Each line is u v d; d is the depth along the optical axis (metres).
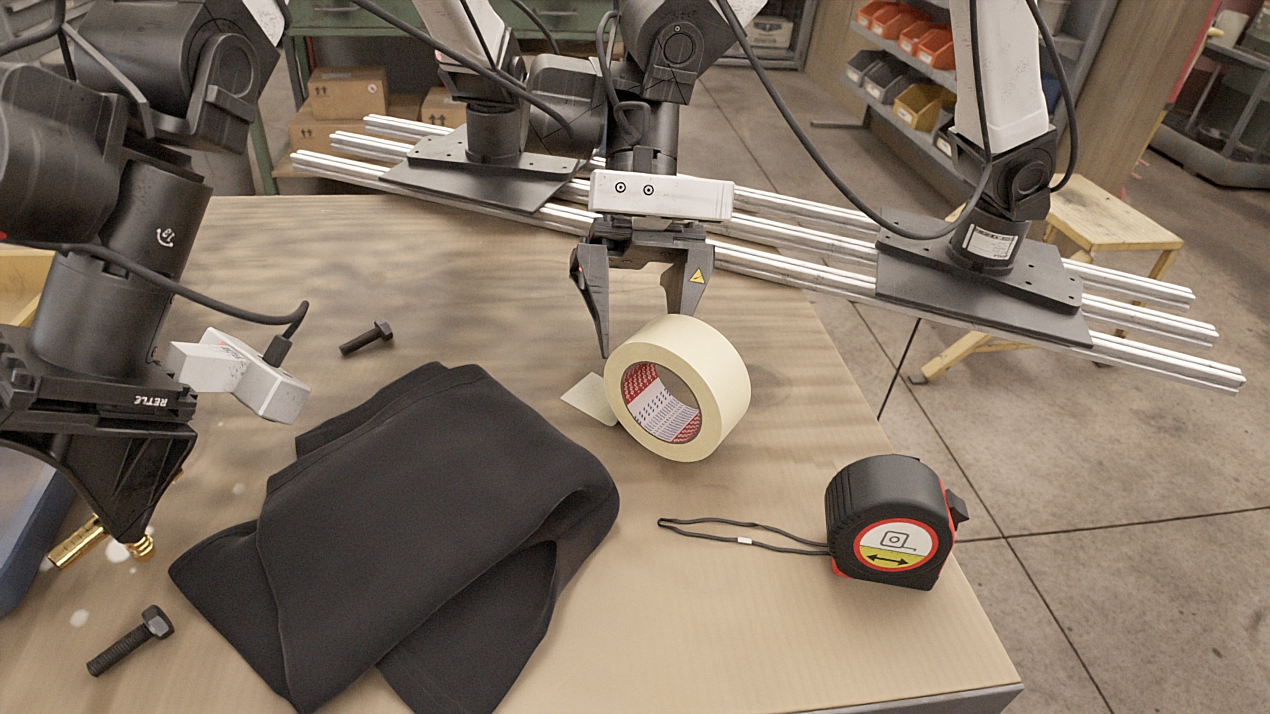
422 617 0.336
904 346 2.033
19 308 0.548
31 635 0.328
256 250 0.652
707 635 0.363
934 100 2.896
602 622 0.365
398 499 0.380
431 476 0.395
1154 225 1.805
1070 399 1.875
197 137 0.297
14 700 0.300
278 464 0.438
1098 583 1.378
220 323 0.555
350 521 0.372
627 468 0.457
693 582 0.389
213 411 0.473
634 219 0.447
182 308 0.568
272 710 0.314
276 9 0.339
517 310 0.597
